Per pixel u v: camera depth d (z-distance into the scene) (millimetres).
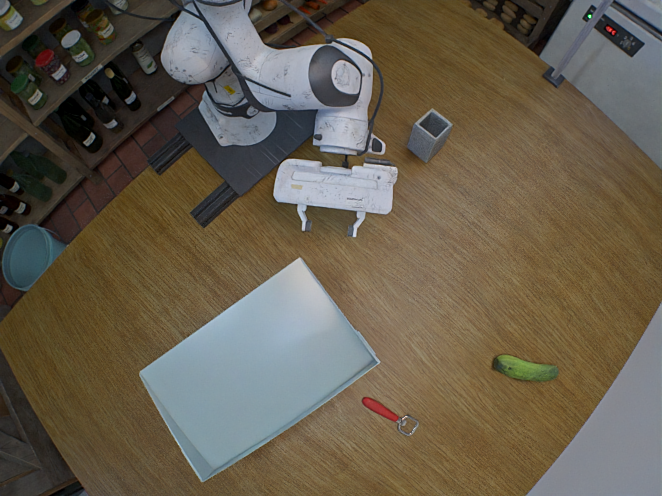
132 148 1826
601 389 742
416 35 1035
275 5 1655
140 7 1366
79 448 749
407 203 889
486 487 702
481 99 965
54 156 1687
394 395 773
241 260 867
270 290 668
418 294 830
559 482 634
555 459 706
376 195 614
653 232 842
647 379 642
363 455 739
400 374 785
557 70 945
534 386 759
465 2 1774
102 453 747
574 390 748
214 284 854
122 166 1800
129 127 1700
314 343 662
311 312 668
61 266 881
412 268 847
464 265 843
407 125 948
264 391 645
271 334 659
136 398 785
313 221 886
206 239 884
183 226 896
